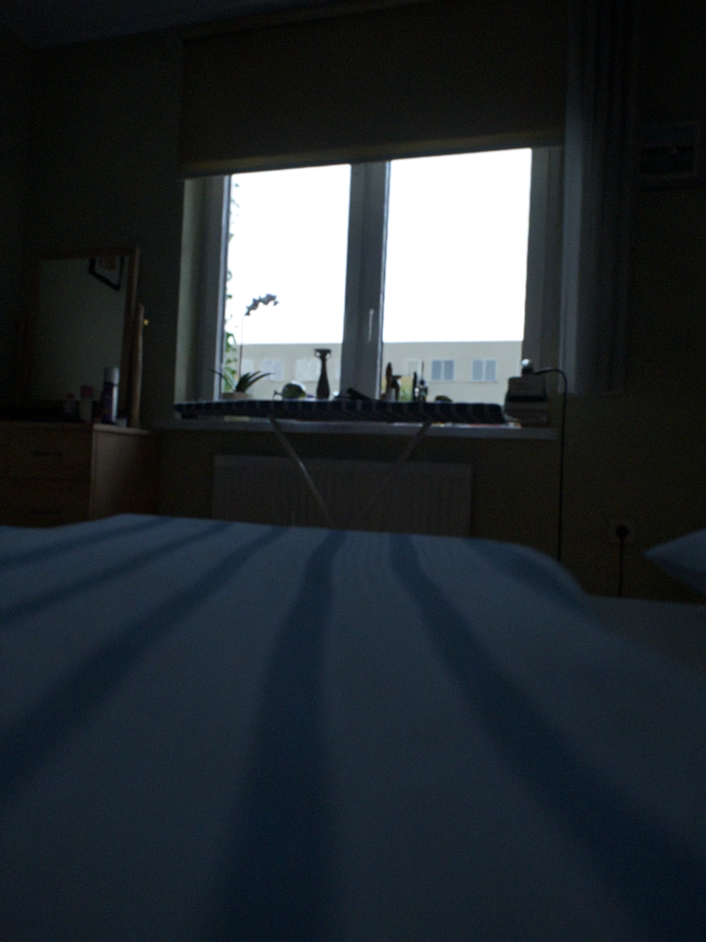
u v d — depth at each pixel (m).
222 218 2.771
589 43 2.026
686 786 0.190
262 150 2.557
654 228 2.181
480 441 2.323
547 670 0.295
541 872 0.151
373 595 0.499
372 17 2.454
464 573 0.640
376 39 2.446
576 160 2.069
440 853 0.159
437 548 0.866
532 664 0.307
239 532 0.960
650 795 0.187
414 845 0.162
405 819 0.174
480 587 0.533
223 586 0.506
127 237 2.735
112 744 0.212
